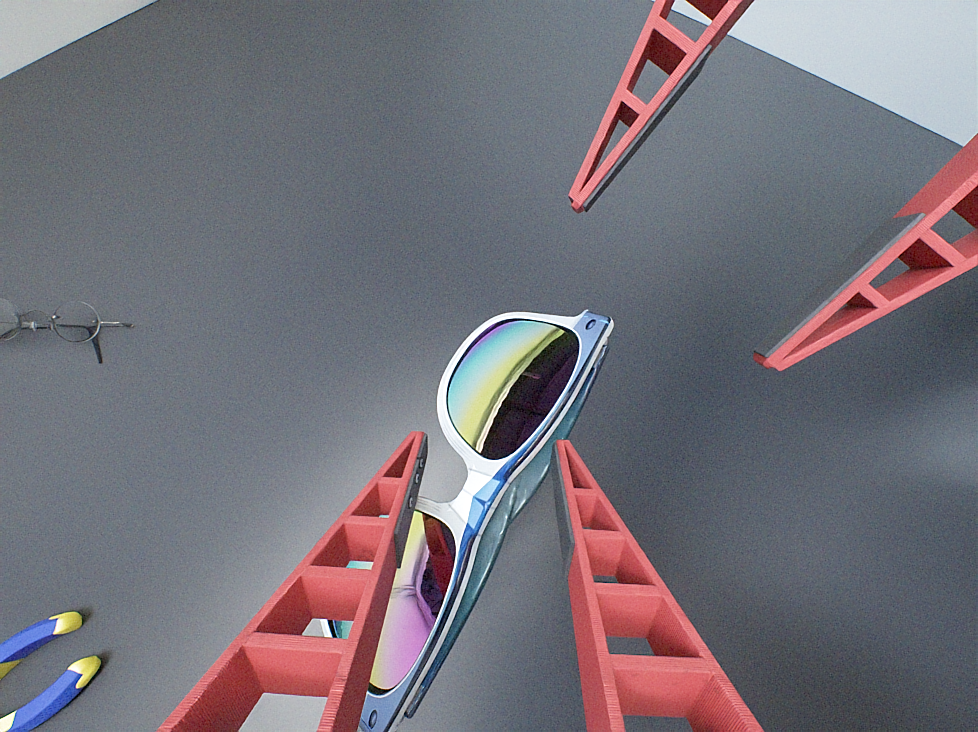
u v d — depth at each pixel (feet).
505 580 1.039
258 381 1.175
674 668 0.241
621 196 1.631
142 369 1.152
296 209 1.434
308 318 1.271
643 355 1.348
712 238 1.594
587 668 0.265
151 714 0.858
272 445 1.108
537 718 0.930
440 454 1.148
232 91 1.638
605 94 1.889
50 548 0.956
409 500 0.362
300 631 0.294
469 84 1.811
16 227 1.288
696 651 0.253
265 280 1.308
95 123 1.496
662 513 1.149
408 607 0.388
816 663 1.036
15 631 0.886
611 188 1.643
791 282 1.548
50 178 1.377
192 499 1.034
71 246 1.282
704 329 1.416
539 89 1.851
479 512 0.389
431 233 1.454
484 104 1.767
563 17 2.119
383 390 1.204
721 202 1.682
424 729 0.900
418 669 0.364
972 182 0.268
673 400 1.294
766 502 1.193
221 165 1.478
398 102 1.714
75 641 0.892
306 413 1.153
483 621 0.997
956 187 0.273
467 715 0.919
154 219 1.355
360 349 1.248
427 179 1.556
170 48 1.705
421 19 1.975
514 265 1.437
